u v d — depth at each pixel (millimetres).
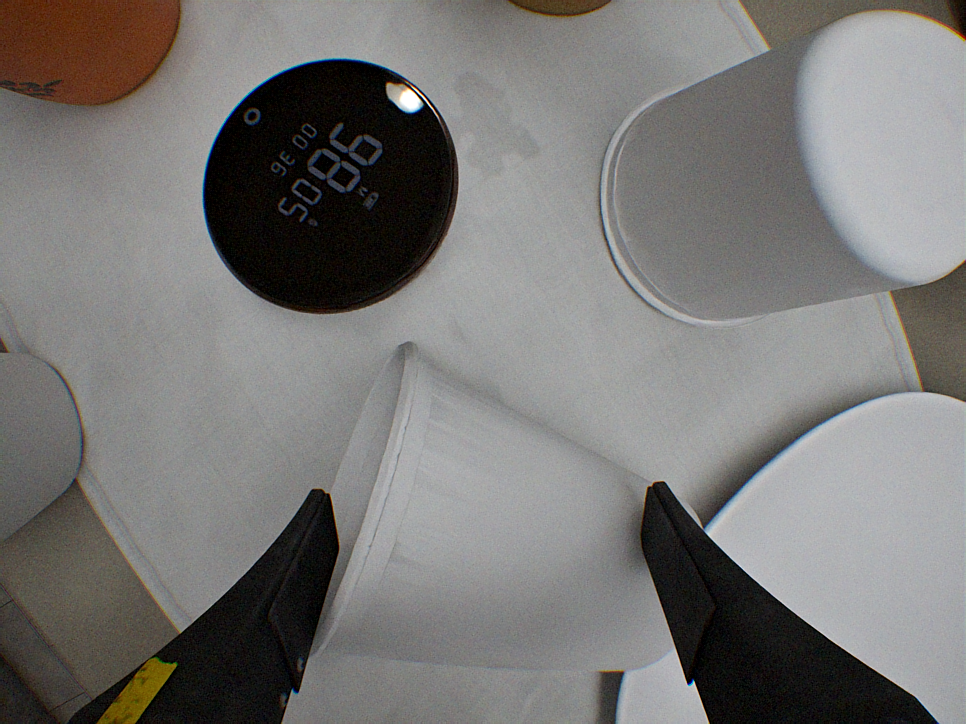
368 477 170
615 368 175
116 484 169
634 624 123
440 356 172
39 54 105
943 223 84
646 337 175
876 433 171
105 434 167
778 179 93
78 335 163
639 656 130
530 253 170
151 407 167
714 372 178
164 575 174
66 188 157
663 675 177
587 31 163
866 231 83
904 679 192
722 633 79
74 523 170
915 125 83
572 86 165
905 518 181
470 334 171
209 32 155
